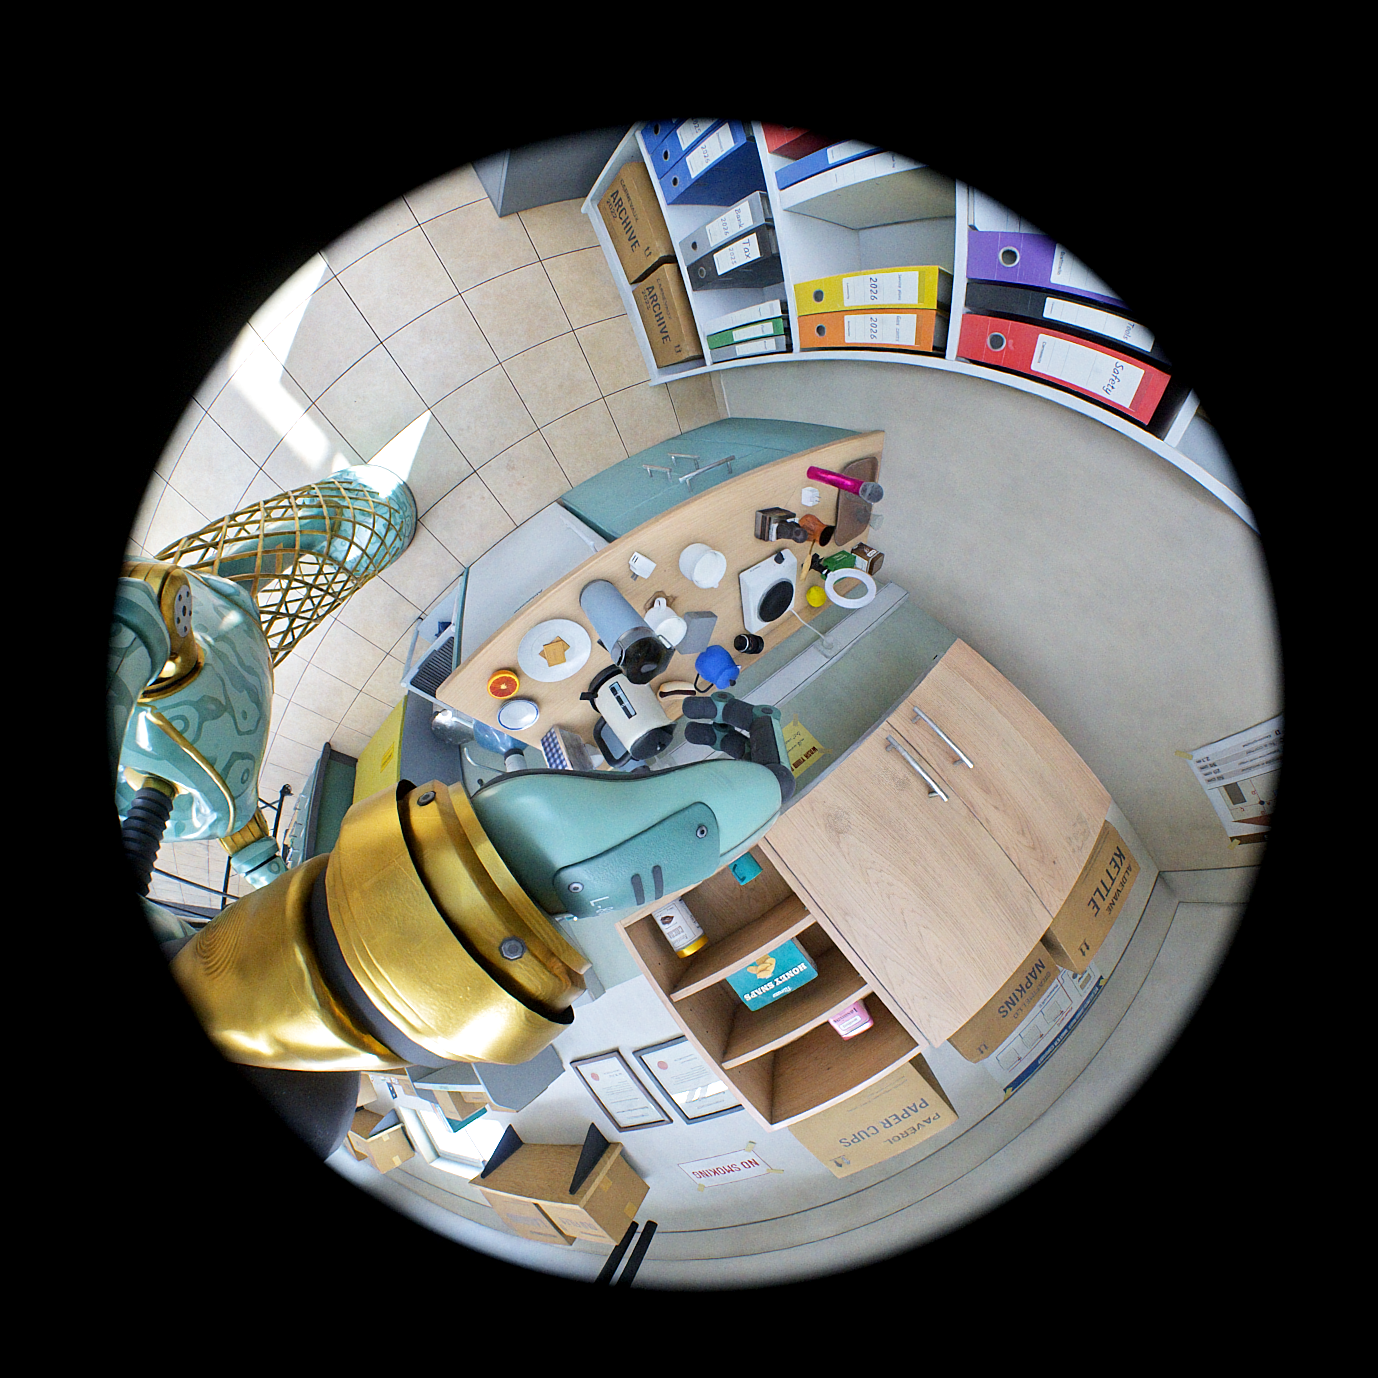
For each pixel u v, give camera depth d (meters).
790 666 0.913
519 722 0.617
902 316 0.156
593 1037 0.535
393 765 0.801
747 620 0.823
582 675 0.660
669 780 0.068
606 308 0.436
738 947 0.484
